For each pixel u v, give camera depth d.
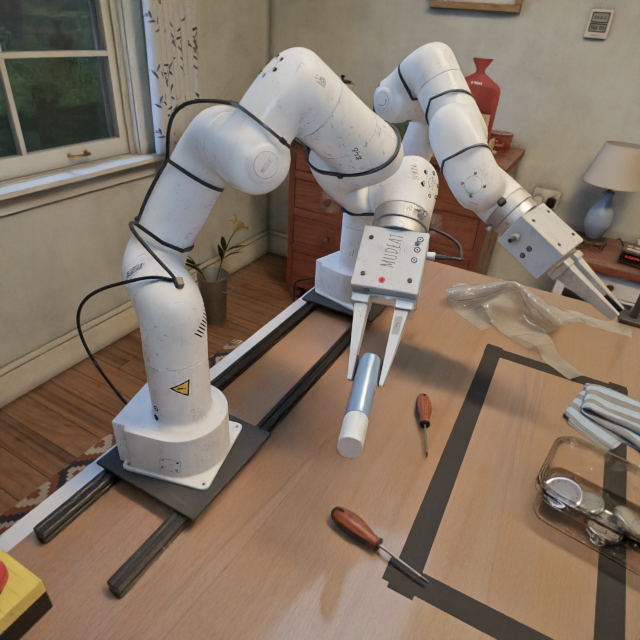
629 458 0.776
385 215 0.629
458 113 0.715
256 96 0.490
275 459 0.729
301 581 0.572
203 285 2.337
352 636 0.524
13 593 0.487
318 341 1.006
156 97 1.931
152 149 2.139
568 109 2.105
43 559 0.574
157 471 0.650
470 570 0.597
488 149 0.709
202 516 0.638
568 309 1.196
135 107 2.005
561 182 2.245
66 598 0.538
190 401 0.614
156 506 0.647
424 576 0.587
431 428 0.807
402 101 0.832
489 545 0.628
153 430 0.628
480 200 0.716
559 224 0.748
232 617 0.533
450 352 1.002
